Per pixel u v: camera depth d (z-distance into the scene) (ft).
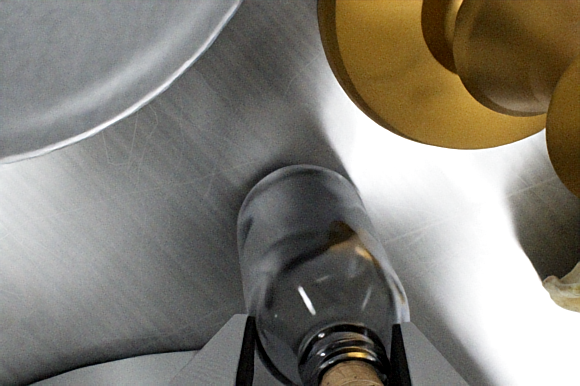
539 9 0.689
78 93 0.751
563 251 1.018
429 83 0.882
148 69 0.726
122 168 0.936
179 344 1.012
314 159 0.953
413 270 1.009
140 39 0.754
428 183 0.975
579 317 1.049
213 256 0.980
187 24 0.727
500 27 0.707
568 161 0.564
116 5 0.782
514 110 0.765
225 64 0.909
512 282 1.026
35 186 0.934
